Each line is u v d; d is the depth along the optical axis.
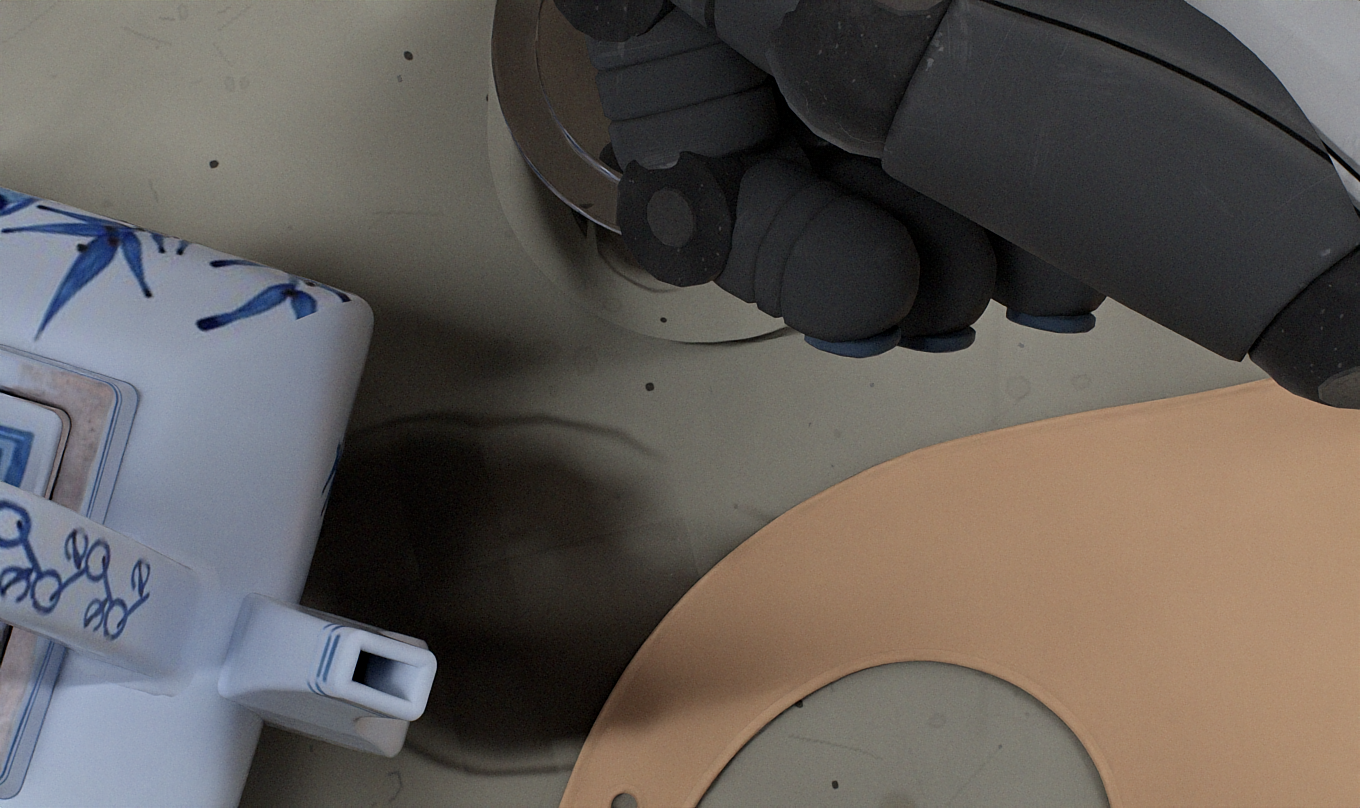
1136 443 0.723
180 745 0.619
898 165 0.442
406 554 0.725
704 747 0.715
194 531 0.619
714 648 0.719
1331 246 0.422
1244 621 0.717
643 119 0.493
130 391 0.614
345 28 0.744
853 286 0.482
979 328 0.731
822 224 0.485
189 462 0.619
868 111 0.439
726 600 0.720
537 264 0.724
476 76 0.741
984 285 0.505
